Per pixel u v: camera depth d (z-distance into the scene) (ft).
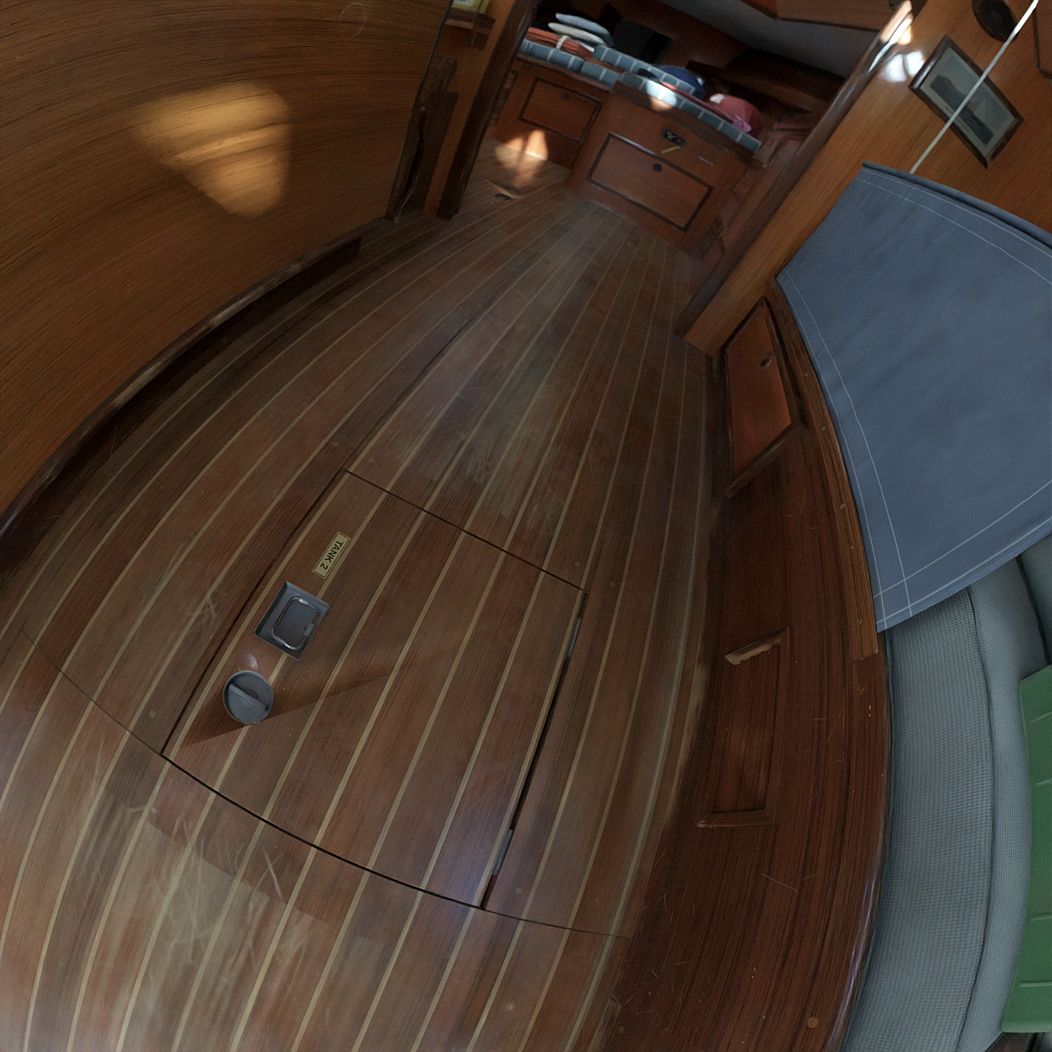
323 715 1.492
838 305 1.997
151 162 0.819
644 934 1.323
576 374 3.020
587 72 5.058
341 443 2.092
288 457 1.951
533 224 4.359
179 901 0.923
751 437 2.568
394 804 1.420
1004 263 0.811
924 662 0.974
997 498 0.807
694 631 2.275
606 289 3.984
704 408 3.445
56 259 0.709
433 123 2.713
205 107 0.838
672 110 4.182
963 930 0.405
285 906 1.079
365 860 1.276
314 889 1.153
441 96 2.490
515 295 3.323
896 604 1.083
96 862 0.841
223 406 1.946
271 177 1.424
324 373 2.271
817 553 1.649
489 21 1.997
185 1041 0.585
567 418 2.742
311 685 1.529
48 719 0.998
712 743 1.715
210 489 1.728
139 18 0.336
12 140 0.301
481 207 4.203
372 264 2.955
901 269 1.462
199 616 1.472
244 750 1.315
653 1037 0.881
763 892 1.015
